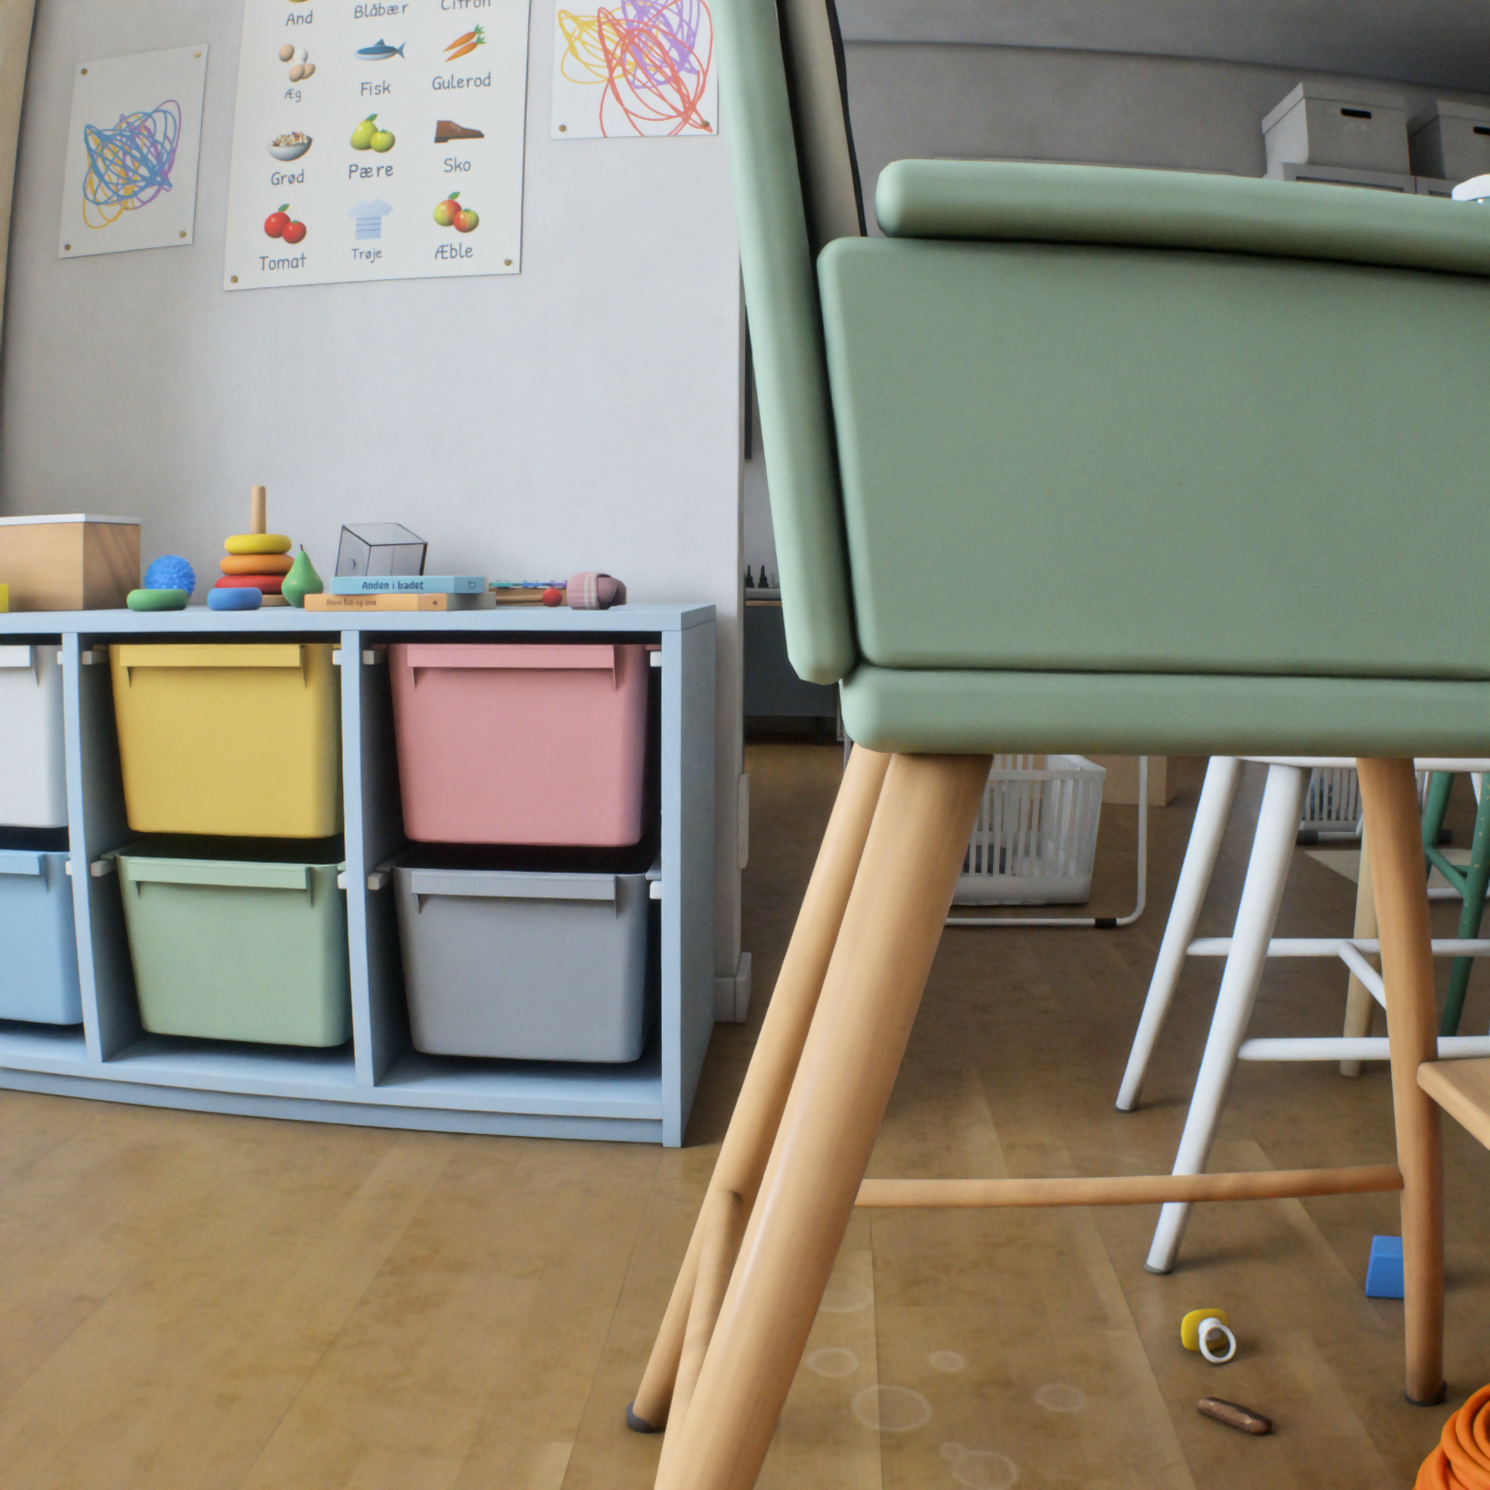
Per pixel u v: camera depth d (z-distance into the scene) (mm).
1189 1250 1216
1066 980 2129
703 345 1867
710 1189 885
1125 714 477
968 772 497
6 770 1538
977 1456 909
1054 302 465
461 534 1909
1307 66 5143
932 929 494
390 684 1578
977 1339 1078
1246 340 462
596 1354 1057
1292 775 1166
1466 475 461
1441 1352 901
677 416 1877
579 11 1830
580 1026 1522
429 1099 1505
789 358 476
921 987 495
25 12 1830
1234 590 470
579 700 1484
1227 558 469
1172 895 2700
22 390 1929
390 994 1578
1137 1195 868
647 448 1884
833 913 807
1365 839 1626
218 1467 861
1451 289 455
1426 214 438
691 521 1889
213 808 1527
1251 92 5209
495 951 1516
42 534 1669
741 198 476
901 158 5331
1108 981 2118
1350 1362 991
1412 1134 838
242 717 1509
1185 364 464
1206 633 472
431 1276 1179
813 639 482
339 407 1903
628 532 1895
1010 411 470
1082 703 478
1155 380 465
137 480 1930
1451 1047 1142
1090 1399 976
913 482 474
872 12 4973
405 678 1492
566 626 1448
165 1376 973
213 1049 1605
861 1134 484
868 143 5333
